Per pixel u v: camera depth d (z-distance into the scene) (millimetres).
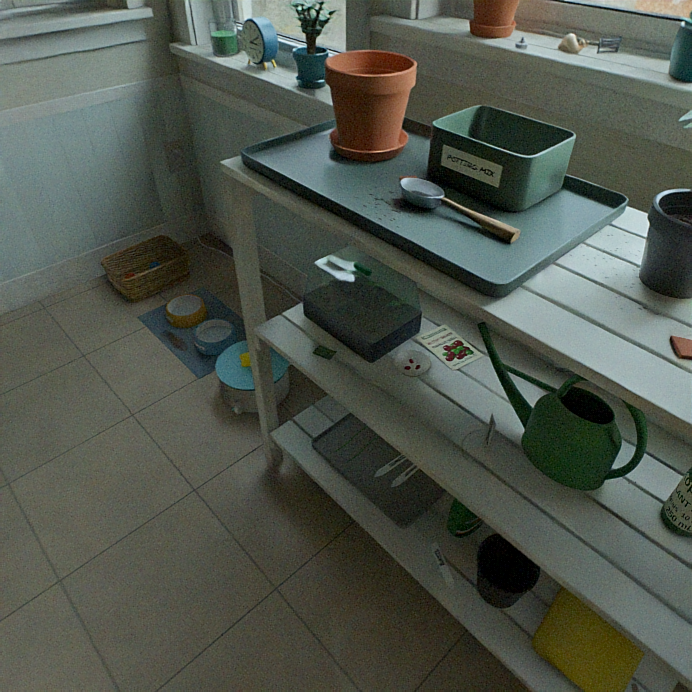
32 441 1433
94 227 1905
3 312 1830
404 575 1171
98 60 1657
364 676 1024
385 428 877
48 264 1857
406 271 648
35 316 1828
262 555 1202
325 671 1030
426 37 1012
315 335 1049
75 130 1707
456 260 645
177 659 1043
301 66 1339
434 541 1082
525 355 1011
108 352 1696
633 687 731
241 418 1499
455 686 1013
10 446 1420
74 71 1627
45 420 1488
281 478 1353
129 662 1039
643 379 503
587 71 831
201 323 1730
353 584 1155
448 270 619
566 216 729
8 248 1742
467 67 1023
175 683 1013
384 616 1107
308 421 1312
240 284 1011
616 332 556
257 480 1348
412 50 1096
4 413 1505
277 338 1042
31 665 1034
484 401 923
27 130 1616
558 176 756
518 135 808
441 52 1049
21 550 1206
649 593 691
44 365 1650
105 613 1106
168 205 2062
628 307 585
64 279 1920
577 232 697
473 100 1061
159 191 2008
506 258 649
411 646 1064
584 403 804
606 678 893
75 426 1473
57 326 1789
